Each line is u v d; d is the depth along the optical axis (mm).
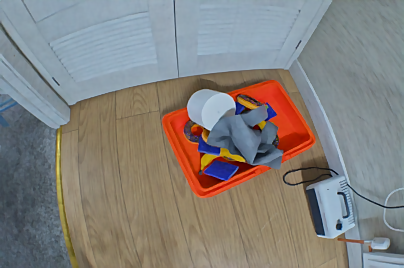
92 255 571
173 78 833
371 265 460
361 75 520
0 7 170
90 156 696
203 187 698
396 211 443
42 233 550
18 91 406
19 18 246
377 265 431
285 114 844
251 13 556
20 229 524
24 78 387
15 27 262
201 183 716
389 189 479
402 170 421
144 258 603
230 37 663
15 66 330
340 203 621
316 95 794
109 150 715
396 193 447
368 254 486
